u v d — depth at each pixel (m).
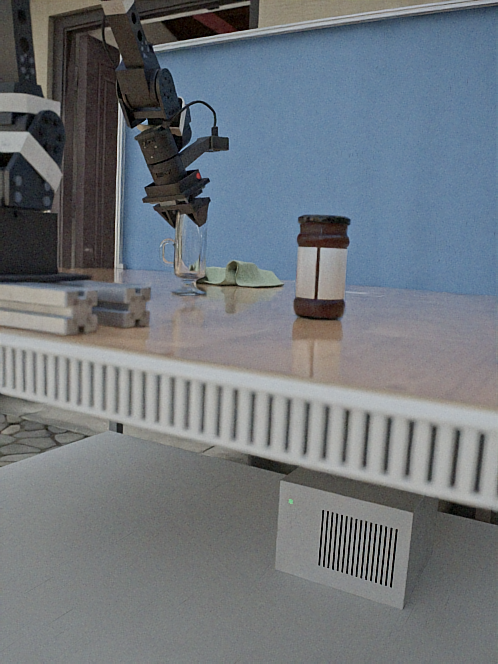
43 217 0.617
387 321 0.752
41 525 1.380
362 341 0.562
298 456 0.357
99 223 3.332
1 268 0.578
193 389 0.391
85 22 2.939
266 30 1.713
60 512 1.455
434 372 0.423
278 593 1.152
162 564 1.239
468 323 0.777
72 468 1.749
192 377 0.389
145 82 0.869
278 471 2.088
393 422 0.327
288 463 2.066
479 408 0.331
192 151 0.996
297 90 1.711
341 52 1.637
